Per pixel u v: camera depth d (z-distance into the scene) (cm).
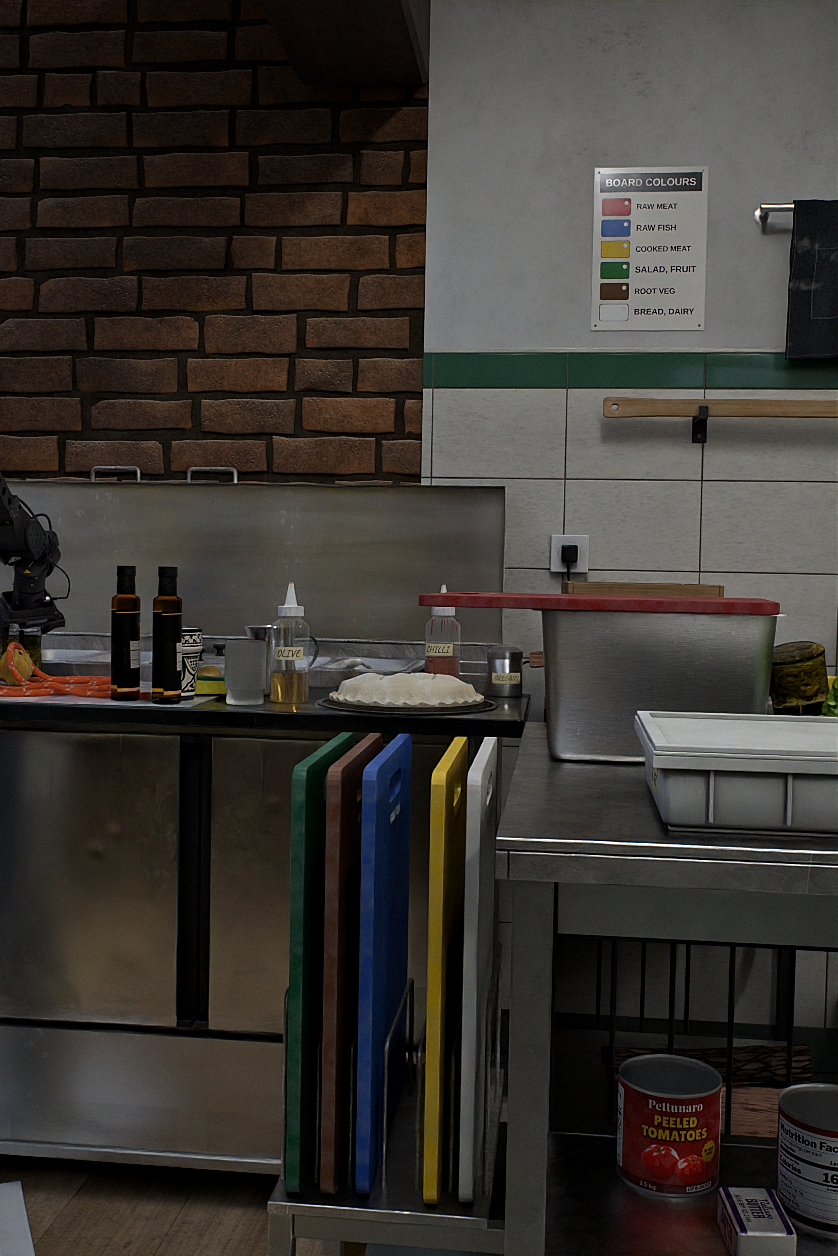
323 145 282.4
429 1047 125.8
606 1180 184.5
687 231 273.1
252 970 207.4
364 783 126.5
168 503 285.9
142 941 209.3
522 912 115.9
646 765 141.8
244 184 283.5
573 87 275.1
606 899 140.0
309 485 280.7
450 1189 130.0
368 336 281.8
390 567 279.9
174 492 285.8
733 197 272.1
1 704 207.5
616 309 275.5
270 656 226.7
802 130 269.9
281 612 216.5
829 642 272.6
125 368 288.7
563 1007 282.2
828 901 137.2
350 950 134.8
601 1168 188.2
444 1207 127.0
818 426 271.2
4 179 290.1
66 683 238.7
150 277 287.1
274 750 205.6
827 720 142.4
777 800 116.6
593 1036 272.6
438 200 279.3
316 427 284.2
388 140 279.9
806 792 116.3
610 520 277.0
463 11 277.1
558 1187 182.1
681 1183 179.6
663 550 275.9
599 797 135.7
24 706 207.0
